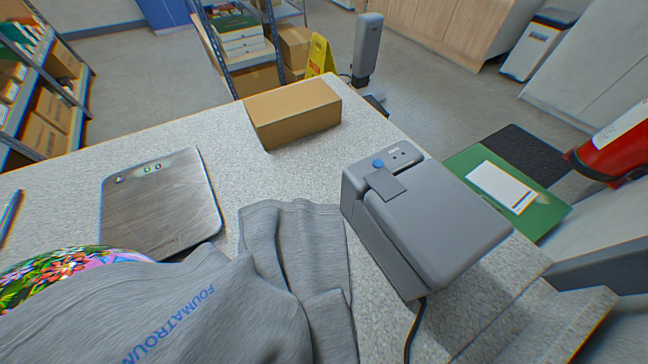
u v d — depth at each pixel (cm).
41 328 15.9
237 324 18.5
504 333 26.7
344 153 44.6
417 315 26.3
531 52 203.7
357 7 341.9
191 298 17.5
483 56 215.1
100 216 34.5
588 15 150.0
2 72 146.9
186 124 50.3
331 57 153.4
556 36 185.9
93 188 39.8
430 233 21.3
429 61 251.5
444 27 235.3
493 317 27.7
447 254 20.1
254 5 209.8
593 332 25.2
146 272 21.2
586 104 168.6
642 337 20.9
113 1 285.2
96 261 20.6
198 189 37.4
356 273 30.9
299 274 29.7
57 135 151.0
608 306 23.2
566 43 164.1
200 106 203.0
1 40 141.9
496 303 28.6
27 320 16.0
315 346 25.0
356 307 28.4
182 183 38.2
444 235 21.2
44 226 35.4
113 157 44.3
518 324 27.2
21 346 15.4
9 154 121.5
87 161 43.7
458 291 29.5
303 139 47.1
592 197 84.6
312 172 41.7
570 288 27.9
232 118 51.5
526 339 24.7
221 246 33.3
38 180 41.0
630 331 22.3
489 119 189.5
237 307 19.1
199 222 33.7
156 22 287.0
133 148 45.8
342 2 350.8
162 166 40.4
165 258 30.9
